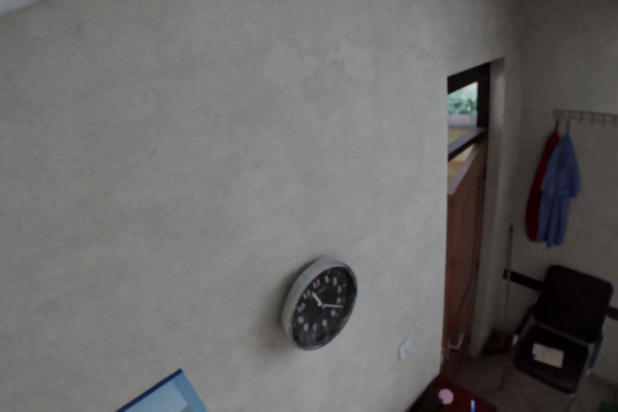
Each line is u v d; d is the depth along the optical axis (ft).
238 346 2.481
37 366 1.548
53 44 1.311
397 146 3.230
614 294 6.368
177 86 1.741
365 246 3.279
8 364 1.437
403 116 3.178
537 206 6.790
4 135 1.268
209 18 1.756
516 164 7.031
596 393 7.096
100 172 1.589
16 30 1.187
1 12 1.061
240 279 2.342
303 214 2.602
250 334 2.534
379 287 3.654
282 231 2.497
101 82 1.491
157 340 2.015
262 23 1.975
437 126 3.657
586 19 4.901
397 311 4.094
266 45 2.032
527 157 6.840
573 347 7.001
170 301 2.017
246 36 1.929
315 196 2.642
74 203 1.538
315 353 3.160
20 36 1.207
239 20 1.874
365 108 2.786
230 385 2.521
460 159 8.143
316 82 2.369
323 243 2.846
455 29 4.062
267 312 2.599
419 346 4.897
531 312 7.462
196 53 1.762
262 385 2.769
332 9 2.299
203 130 1.902
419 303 4.481
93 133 1.525
